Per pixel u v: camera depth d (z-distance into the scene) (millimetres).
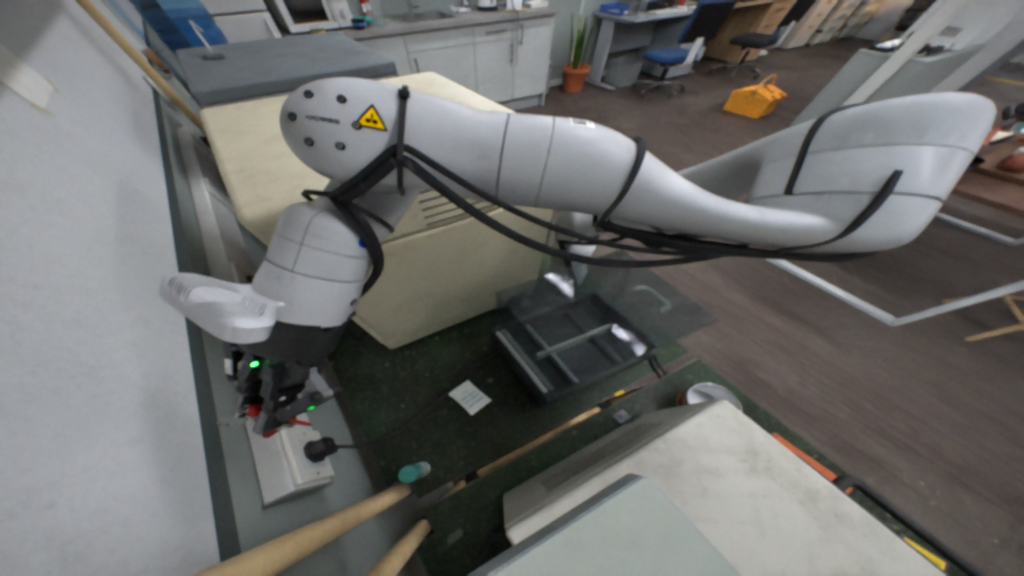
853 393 1368
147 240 457
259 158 364
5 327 231
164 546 232
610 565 119
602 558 121
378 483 627
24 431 204
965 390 1369
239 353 288
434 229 429
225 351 285
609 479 337
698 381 665
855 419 1299
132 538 218
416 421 621
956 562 321
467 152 177
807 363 1461
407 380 677
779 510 318
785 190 191
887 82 2335
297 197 312
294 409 256
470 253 515
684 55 3179
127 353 308
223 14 1901
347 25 2256
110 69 775
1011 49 2707
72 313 284
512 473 561
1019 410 1312
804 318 1621
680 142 2861
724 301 1699
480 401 635
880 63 2311
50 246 308
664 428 393
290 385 261
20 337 235
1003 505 1107
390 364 701
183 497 267
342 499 478
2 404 202
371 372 690
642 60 3956
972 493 1131
